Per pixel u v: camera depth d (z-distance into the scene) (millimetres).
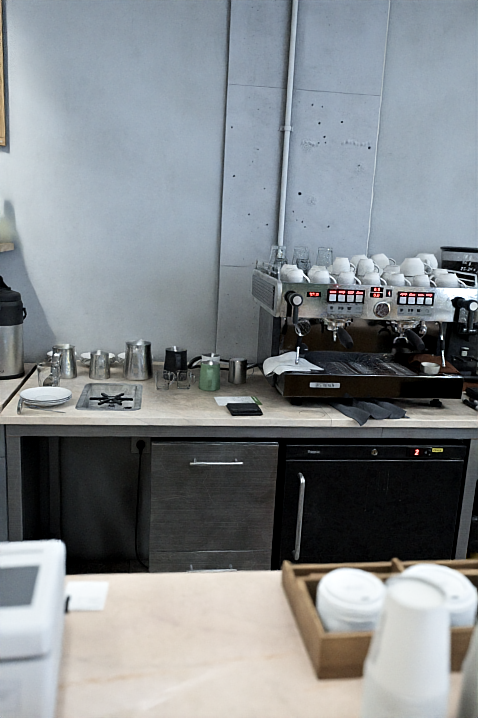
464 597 752
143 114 2425
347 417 1966
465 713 627
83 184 2454
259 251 2576
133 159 2456
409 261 2159
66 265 2511
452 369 2148
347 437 1973
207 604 854
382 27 2448
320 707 679
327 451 1975
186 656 749
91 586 880
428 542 2090
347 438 2044
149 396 2094
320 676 717
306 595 785
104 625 799
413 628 568
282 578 901
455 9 2480
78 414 1865
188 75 2414
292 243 2586
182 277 2577
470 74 2541
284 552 2033
